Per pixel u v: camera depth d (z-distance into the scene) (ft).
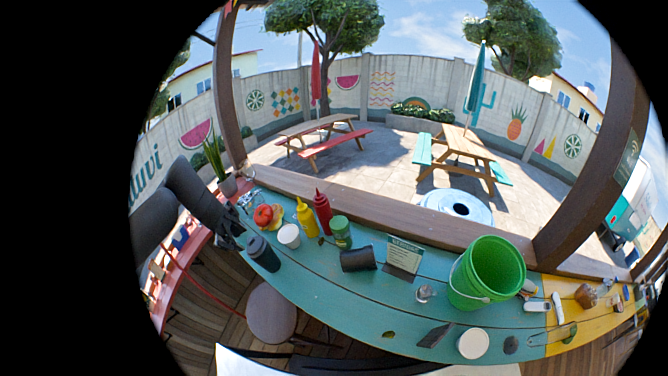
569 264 1.475
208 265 1.796
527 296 1.283
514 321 1.153
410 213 2.035
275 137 14.219
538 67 10.262
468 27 9.618
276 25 3.351
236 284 2.765
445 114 13.570
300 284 1.327
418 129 15.478
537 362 2.033
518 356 0.829
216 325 1.469
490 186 7.872
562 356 1.721
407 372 2.079
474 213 3.403
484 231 1.911
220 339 1.357
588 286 0.978
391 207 2.084
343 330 1.085
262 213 1.509
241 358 0.558
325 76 10.578
